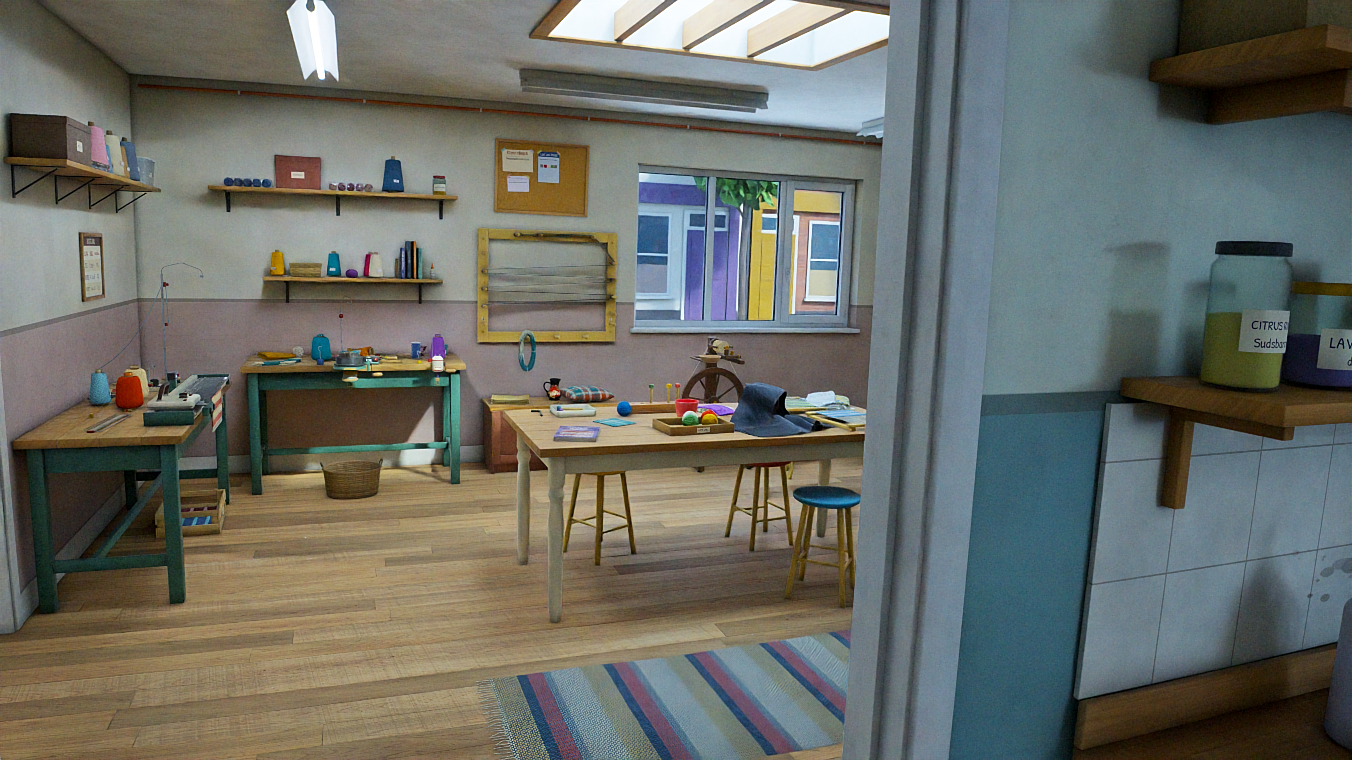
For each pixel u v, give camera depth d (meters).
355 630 3.350
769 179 6.719
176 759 2.440
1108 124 0.943
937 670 0.950
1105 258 0.968
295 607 3.539
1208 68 0.883
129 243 5.070
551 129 5.982
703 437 3.608
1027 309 0.939
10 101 3.239
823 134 6.696
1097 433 1.001
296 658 3.097
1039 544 0.994
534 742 2.612
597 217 6.181
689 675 3.071
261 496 5.097
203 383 4.425
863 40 4.007
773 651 3.279
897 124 0.956
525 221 6.011
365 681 2.953
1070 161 0.932
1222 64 0.867
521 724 2.712
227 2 3.550
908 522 0.952
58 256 3.801
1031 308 0.941
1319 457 1.136
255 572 3.901
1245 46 0.843
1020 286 0.932
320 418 5.730
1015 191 0.912
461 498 5.208
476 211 5.889
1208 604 1.098
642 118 6.191
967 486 0.927
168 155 5.207
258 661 3.060
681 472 6.014
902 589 0.964
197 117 5.232
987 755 1.014
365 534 4.489
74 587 3.632
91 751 2.452
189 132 5.229
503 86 5.302
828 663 3.192
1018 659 1.009
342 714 2.733
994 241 0.912
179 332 5.367
